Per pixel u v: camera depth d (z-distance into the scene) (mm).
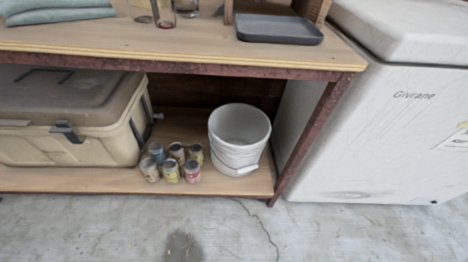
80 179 823
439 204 1043
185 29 442
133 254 787
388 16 444
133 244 811
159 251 799
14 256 759
